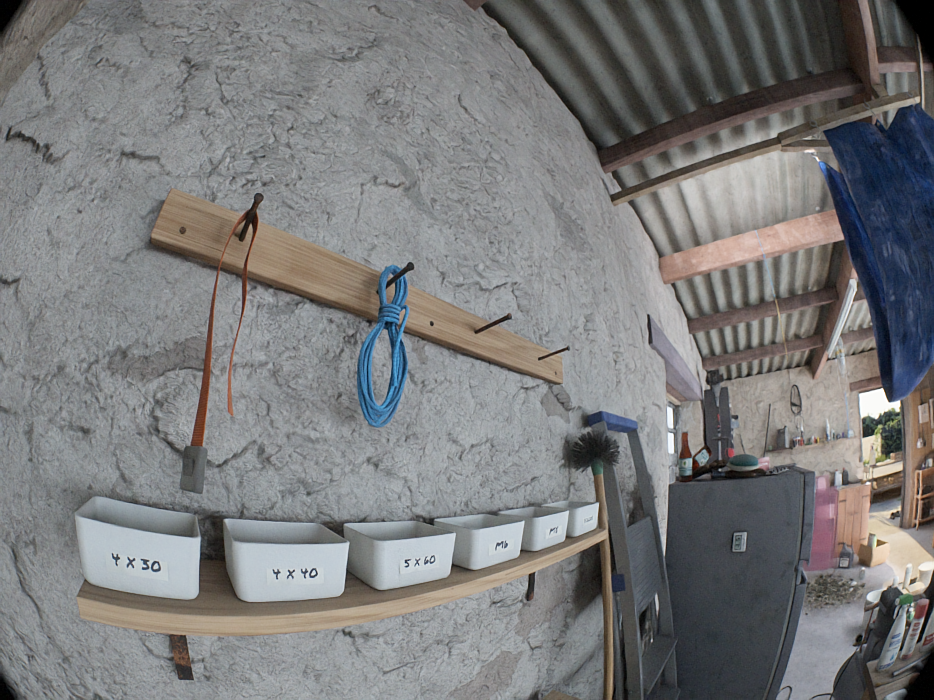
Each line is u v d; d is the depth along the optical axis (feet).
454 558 1.510
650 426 5.132
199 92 1.146
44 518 0.519
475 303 2.422
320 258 1.504
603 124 5.367
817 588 5.614
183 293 1.135
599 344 3.973
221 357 1.205
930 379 4.860
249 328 1.321
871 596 2.712
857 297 5.892
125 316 0.924
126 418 0.900
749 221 6.190
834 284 6.493
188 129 1.130
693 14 2.889
